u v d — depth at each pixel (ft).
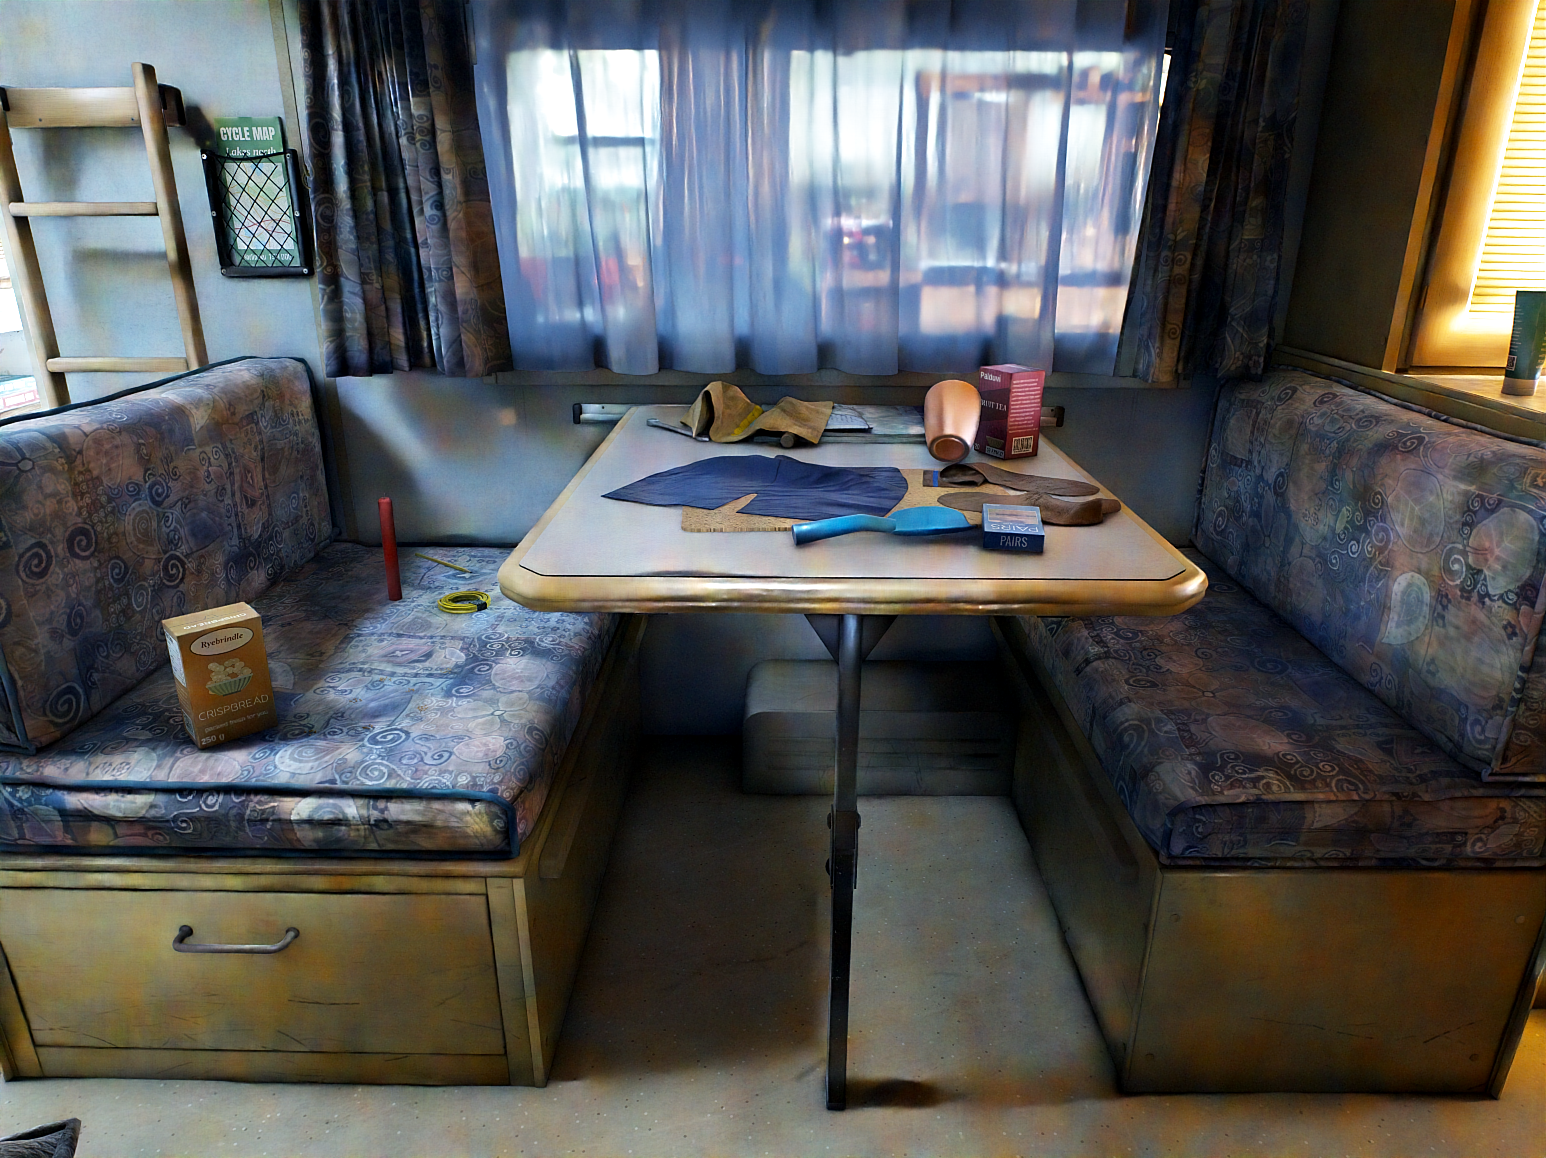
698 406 5.051
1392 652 4.170
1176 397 6.066
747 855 5.608
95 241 5.810
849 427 5.210
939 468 4.509
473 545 6.351
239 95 5.532
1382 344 4.928
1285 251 5.765
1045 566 3.295
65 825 3.695
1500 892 3.718
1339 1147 3.835
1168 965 3.849
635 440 5.118
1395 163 4.828
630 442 5.072
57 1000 3.967
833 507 3.871
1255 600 5.369
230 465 5.011
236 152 5.606
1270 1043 3.981
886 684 6.343
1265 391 5.356
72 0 5.371
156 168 5.352
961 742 6.050
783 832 5.820
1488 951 3.814
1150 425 6.128
